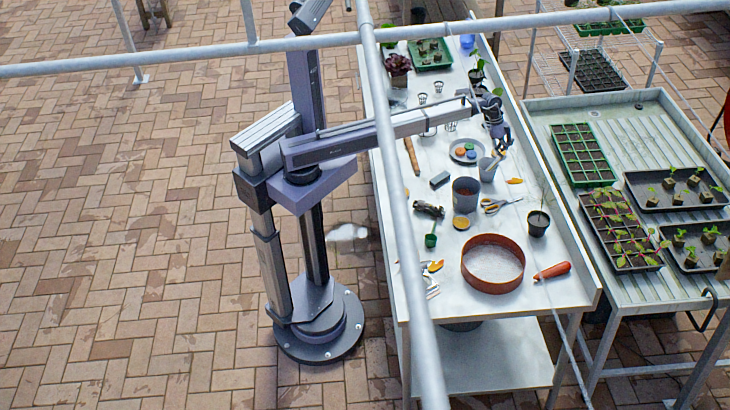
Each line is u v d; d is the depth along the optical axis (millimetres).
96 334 3271
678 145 2977
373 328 3151
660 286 2380
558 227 2466
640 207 2632
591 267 2197
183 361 3102
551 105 3256
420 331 823
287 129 2486
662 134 3039
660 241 2543
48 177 4289
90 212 3985
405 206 1002
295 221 3768
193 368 3068
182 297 3406
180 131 4567
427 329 825
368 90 3312
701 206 2605
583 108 3254
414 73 3397
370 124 2419
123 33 4844
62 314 3392
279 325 3095
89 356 3175
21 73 1520
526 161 2785
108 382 3050
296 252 3581
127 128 4645
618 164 2759
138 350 3173
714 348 2357
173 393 2976
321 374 2984
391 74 3223
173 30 5756
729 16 5113
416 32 1494
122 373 3081
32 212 4033
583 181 2767
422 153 2887
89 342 3237
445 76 3349
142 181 4173
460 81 3302
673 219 2626
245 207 3901
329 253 3554
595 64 3664
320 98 2453
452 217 2567
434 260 2404
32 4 6454
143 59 1510
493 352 2737
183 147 4414
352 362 3018
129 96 4975
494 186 2683
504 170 2753
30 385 3075
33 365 3163
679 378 2818
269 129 2449
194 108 4773
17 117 4890
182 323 3277
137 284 3501
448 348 2771
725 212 2630
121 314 3353
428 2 5230
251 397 2926
